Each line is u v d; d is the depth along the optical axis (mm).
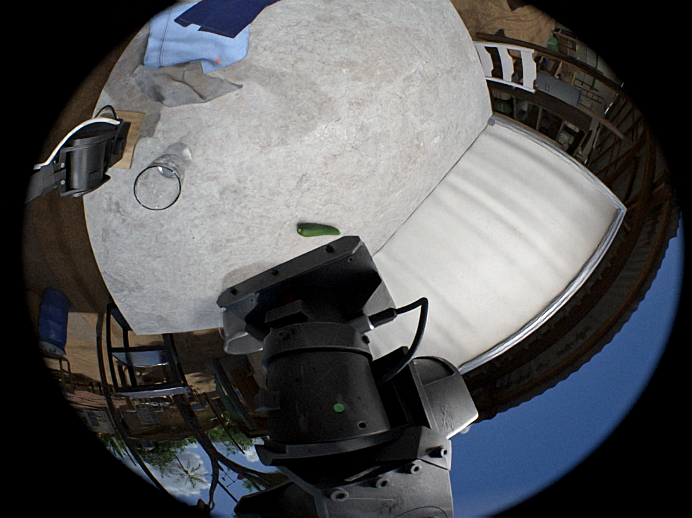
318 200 580
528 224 633
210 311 662
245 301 114
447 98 452
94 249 165
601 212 334
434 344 896
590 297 422
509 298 681
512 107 1319
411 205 946
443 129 590
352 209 711
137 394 395
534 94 789
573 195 449
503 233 716
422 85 373
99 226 160
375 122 440
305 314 90
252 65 169
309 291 111
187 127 202
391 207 854
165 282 413
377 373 88
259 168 383
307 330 81
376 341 1131
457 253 869
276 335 81
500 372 707
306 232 591
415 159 665
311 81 262
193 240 403
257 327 117
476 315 778
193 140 233
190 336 1978
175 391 730
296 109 309
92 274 501
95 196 120
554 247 543
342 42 189
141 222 258
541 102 776
